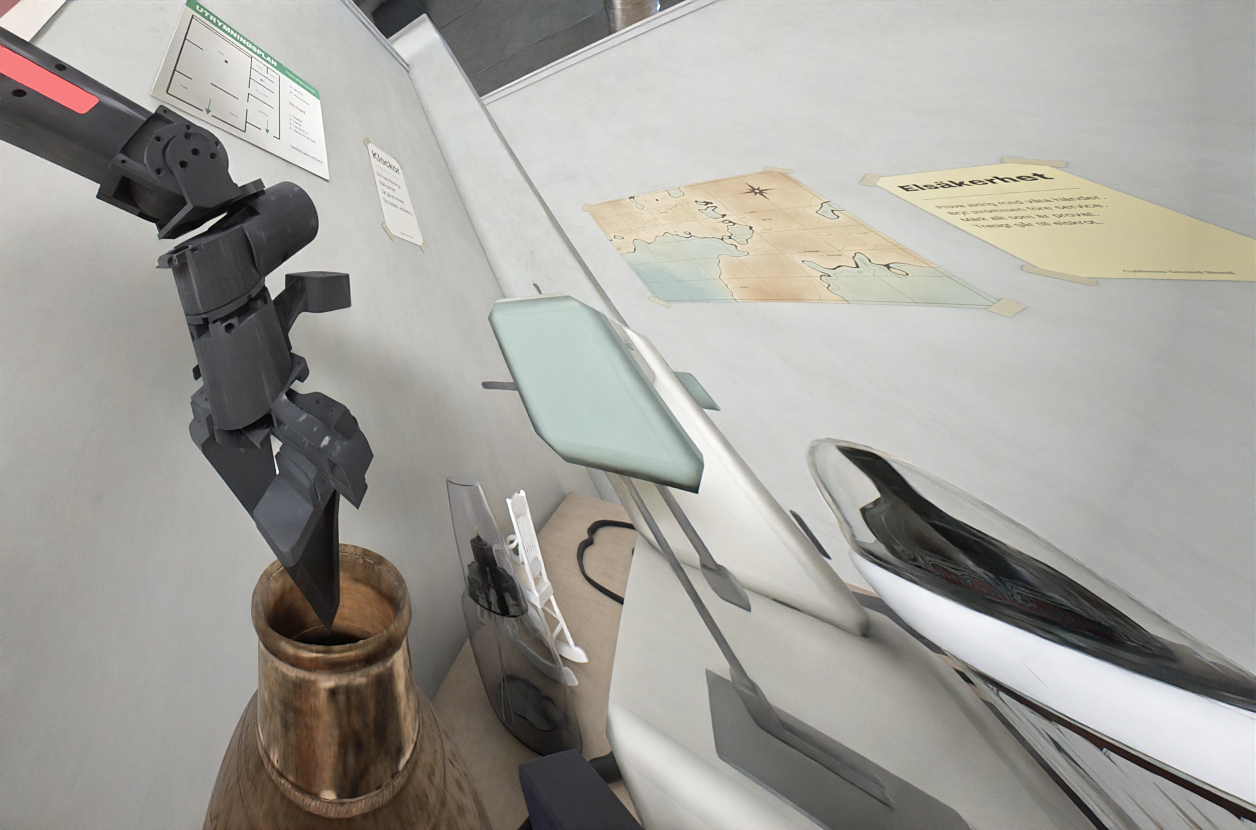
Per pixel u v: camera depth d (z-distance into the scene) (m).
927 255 1.218
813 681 0.288
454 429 0.583
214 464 0.204
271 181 0.540
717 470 0.383
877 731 0.267
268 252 0.210
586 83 2.006
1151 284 1.093
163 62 0.485
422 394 0.563
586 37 3.060
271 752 0.177
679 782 0.227
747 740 0.239
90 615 0.223
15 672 0.202
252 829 0.168
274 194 0.247
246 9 0.788
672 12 1.877
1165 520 1.012
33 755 0.201
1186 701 0.178
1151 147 1.162
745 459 1.245
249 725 0.194
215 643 0.257
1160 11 1.247
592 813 0.158
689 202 1.526
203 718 0.243
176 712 0.236
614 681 0.256
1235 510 0.996
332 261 0.556
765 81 1.559
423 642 0.374
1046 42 1.295
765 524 0.363
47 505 0.225
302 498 0.153
